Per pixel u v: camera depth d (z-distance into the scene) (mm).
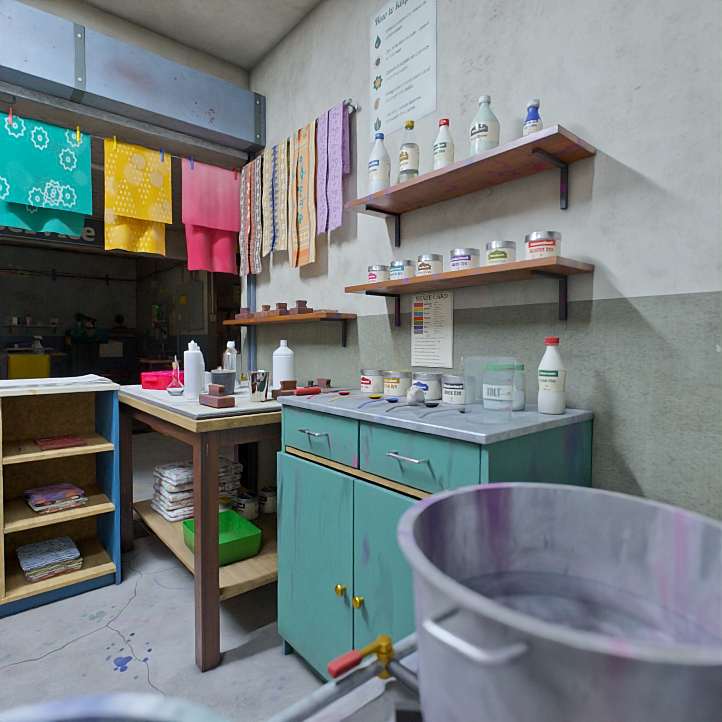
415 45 1650
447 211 1552
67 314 7863
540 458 1028
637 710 281
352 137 1934
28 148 1973
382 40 1782
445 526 540
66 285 7845
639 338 1108
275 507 2207
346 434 1245
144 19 2216
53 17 1877
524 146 1126
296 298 2293
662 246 1068
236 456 2664
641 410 1108
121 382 7869
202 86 2275
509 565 577
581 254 1211
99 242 5151
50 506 1872
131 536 2287
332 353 2068
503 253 1242
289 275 2340
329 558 1284
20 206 1994
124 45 2048
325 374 2112
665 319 1066
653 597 510
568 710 294
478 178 1345
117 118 2156
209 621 1450
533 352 1320
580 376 1218
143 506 2285
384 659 623
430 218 1610
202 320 6073
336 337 2043
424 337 1636
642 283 1102
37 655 1519
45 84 1905
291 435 1465
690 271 1027
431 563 514
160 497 2190
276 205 2289
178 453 4287
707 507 1010
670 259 1056
